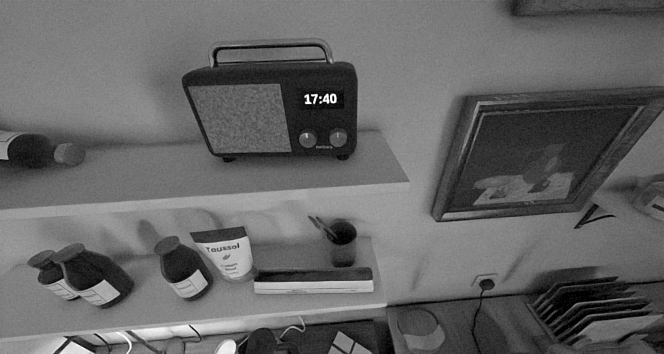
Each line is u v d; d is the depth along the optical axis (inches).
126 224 23.29
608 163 21.57
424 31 15.29
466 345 32.41
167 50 14.84
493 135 19.57
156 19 13.87
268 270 22.26
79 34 14.02
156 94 16.33
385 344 48.09
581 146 20.95
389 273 32.25
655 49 17.07
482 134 19.43
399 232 27.20
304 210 23.98
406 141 20.07
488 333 33.57
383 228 26.57
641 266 36.51
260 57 15.46
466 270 33.30
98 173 14.45
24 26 13.61
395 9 14.46
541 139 20.17
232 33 14.56
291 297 21.35
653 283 39.08
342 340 36.30
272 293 21.52
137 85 15.91
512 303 37.04
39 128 17.11
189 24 14.13
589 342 29.34
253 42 11.86
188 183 13.16
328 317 38.83
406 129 19.40
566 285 32.36
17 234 22.99
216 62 12.58
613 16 15.60
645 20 15.89
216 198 12.24
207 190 12.51
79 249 18.37
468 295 37.92
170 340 37.32
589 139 20.56
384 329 43.50
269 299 21.26
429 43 15.73
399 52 15.91
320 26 14.69
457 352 31.75
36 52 14.39
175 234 24.64
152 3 13.43
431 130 19.63
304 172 13.76
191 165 14.94
